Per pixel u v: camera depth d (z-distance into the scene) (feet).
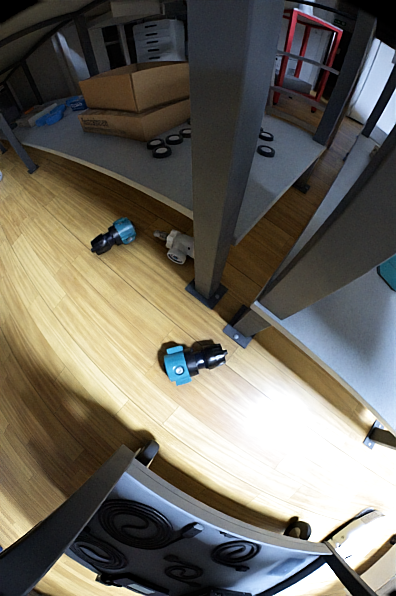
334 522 0.866
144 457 0.969
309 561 0.438
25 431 1.199
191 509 0.655
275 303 0.709
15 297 1.541
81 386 1.335
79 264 1.604
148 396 1.322
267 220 1.692
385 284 0.825
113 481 0.565
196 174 0.495
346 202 0.258
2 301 1.535
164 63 0.809
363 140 1.396
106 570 0.451
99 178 1.917
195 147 0.404
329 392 1.288
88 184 1.899
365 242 0.264
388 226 0.202
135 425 1.264
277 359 1.374
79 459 1.166
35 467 1.099
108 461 0.666
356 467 1.059
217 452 1.205
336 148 2.224
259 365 1.367
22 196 1.975
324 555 0.414
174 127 1.207
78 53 1.218
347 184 1.041
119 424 1.264
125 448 0.853
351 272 0.342
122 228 1.482
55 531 0.195
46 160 2.212
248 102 0.241
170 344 1.417
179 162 1.051
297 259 0.481
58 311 1.493
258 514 1.015
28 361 1.378
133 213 1.732
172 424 1.268
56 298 1.525
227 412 1.285
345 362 0.728
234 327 1.384
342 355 0.737
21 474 1.049
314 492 1.037
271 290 0.661
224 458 1.190
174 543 0.608
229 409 1.291
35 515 0.885
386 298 0.803
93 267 1.590
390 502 0.775
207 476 1.150
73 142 1.250
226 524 0.627
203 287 1.312
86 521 0.300
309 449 1.170
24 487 1.000
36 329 1.454
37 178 2.067
